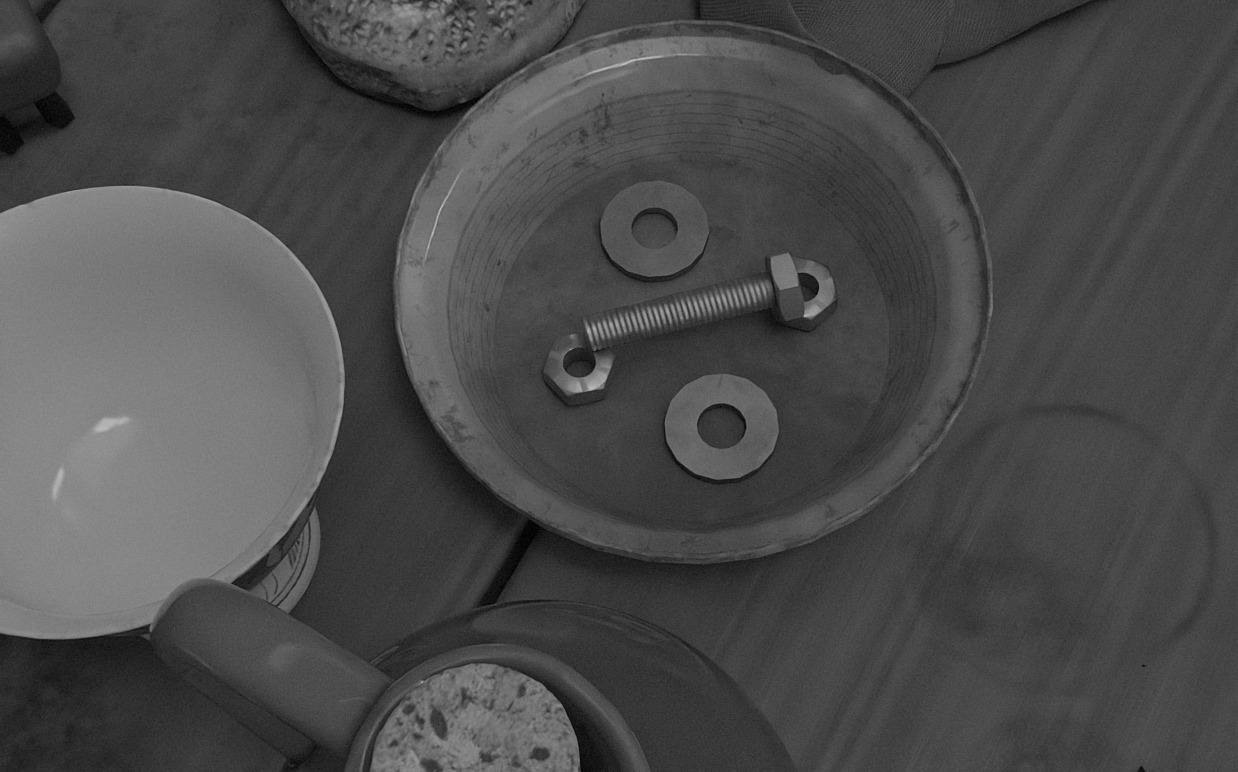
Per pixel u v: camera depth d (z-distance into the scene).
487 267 0.481
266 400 0.422
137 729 0.445
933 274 0.463
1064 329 0.483
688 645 0.348
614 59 0.480
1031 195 0.500
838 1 0.483
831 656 0.449
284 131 0.513
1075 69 0.516
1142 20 0.522
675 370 0.476
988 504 0.464
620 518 0.442
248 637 0.269
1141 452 0.469
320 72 0.520
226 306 0.412
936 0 0.488
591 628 0.332
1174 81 0.514
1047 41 0.520
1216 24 0.521
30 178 0.507
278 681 0.267
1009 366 0.479
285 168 0.508
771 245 0.491
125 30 0.527
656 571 0.458
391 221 0.500
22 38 0.473
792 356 0.477
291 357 0.406
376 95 0.511
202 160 0.509
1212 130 0.507
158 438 0.427
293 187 0.505
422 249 0.458
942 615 0.451
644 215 0.495
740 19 0.497
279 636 0.269
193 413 0.428
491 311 0.482
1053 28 0.522
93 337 0.420
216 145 0.511
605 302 0.485
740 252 0.490
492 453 0.437
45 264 0.398
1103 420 0.473
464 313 0.469
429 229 0.461
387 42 0.488
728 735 0.323
